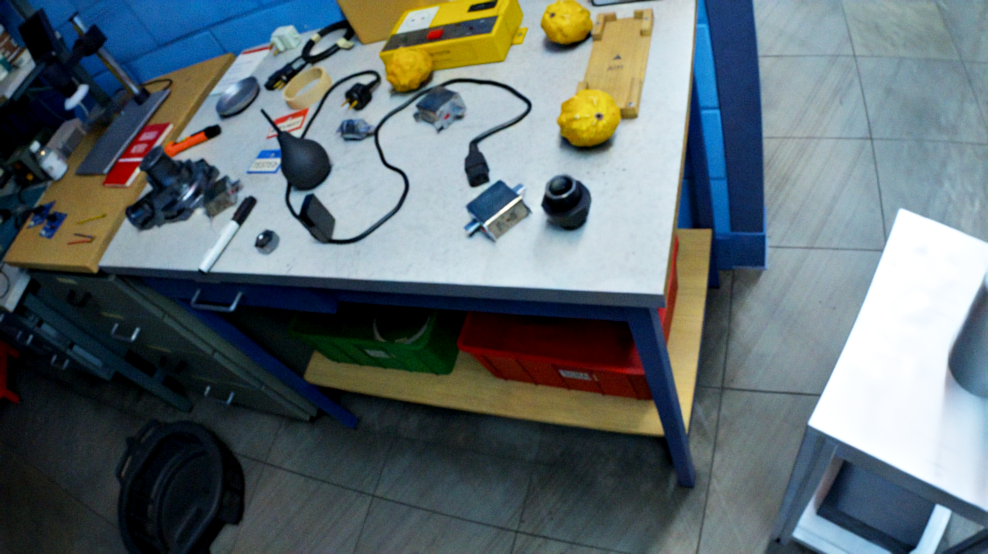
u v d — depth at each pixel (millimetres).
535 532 1286
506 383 1247
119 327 1378
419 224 710
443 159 763
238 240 836
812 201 1488
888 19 1746
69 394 2240
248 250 812
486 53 834
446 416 1540
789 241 1451
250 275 786
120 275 1058
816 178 1521
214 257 819
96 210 1097
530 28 869
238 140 1012
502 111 775
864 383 554
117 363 1625
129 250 958
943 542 924
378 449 1555
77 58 1114
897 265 606
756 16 1981
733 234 1369
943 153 1396
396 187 765
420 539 1371
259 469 1656
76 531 1783
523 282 607
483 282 626
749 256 1420
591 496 1289
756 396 1273
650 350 716
